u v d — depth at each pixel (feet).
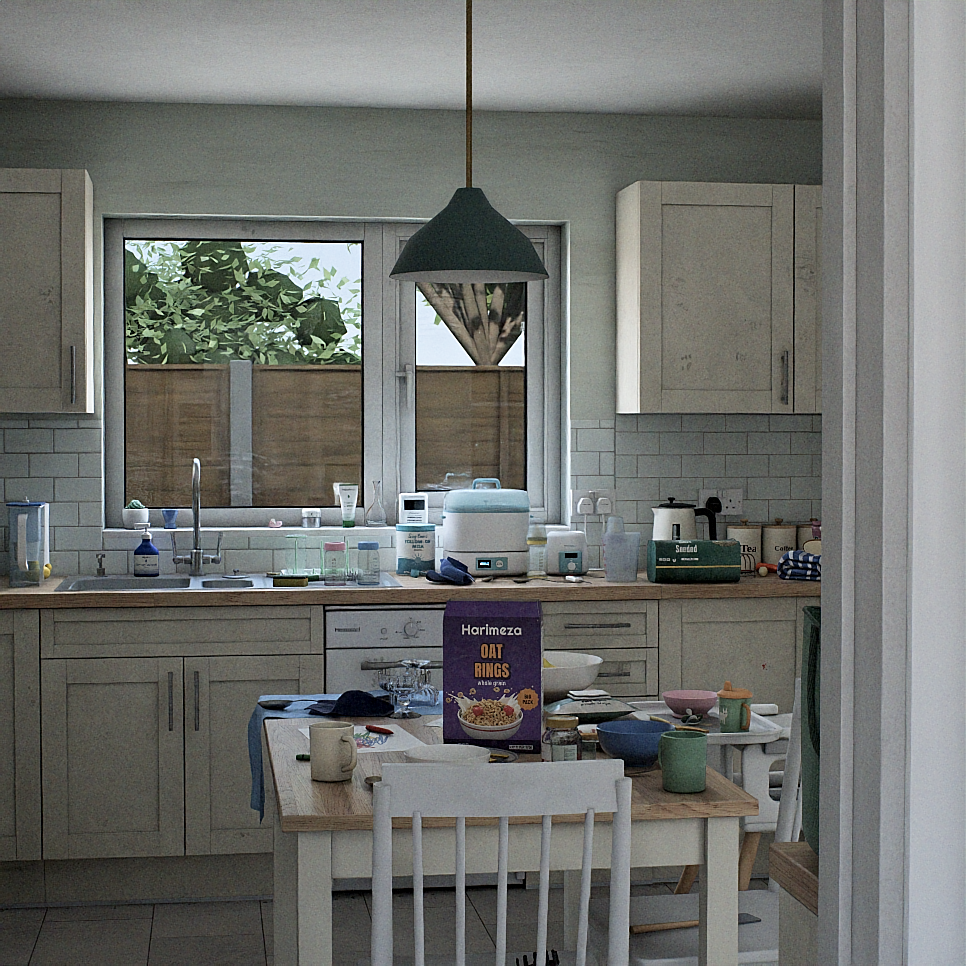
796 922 6.375
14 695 16.392
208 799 16.686
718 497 19.253
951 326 4.690
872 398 4.798
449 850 9.712
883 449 4.725
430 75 17.005
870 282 4.808
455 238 11.239
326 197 18.670
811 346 18.390
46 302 17.223
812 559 17.694
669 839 9.901
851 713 4.940
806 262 18.359
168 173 18.413
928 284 4.689
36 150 18.202
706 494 19.232
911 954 4.735
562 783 8.676
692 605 17.419
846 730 4.939
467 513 18.135
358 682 16.902
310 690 16.807
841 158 4.910
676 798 9.863
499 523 18.169
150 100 18.269
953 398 4.696
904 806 4.758
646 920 10.901
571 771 8.684
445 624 11.258
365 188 18.730
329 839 9.554
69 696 16.491
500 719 11.233
